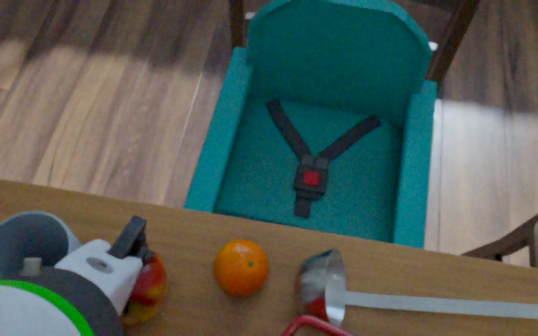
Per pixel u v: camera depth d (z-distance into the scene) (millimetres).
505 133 1501
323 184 787
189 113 1515
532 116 1529
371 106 841
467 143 1483
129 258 401
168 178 1419
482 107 1541
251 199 789
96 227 568
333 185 802
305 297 477
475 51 1637
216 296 535
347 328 523
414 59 737
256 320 525
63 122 1495
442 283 545
